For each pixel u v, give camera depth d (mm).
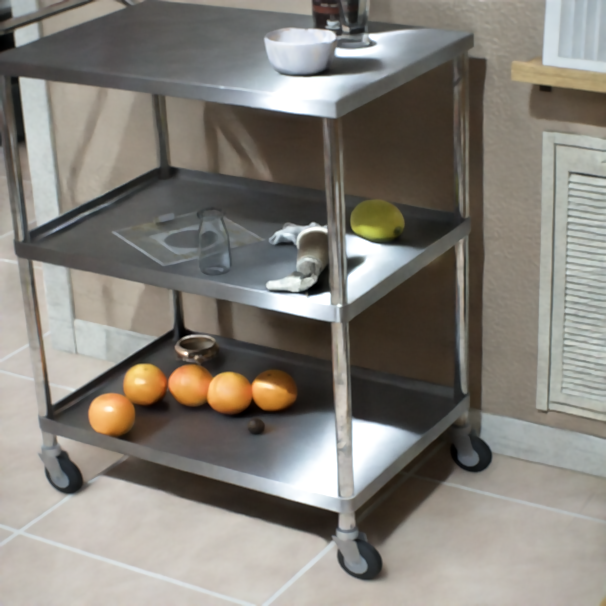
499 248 2698
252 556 2591
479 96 2594
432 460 2858
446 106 2634
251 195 2790
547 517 2664
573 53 2397
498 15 2513
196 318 3119
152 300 3158
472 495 2741
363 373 2866
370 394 2808
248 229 2641
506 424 2831
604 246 2581
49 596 2500
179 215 2713
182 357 2909
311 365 2917
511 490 2750
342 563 2513
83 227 2679
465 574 2518
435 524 2660
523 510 2688
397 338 2889
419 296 2825
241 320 3061
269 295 2352
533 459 2832
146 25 2584
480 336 2794
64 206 3174
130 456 2912
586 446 2762
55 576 2553
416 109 2666
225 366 2931
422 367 2888
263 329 3043
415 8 2584
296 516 2701
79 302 3266
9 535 2672
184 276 2422
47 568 2575
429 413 2734
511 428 2829
